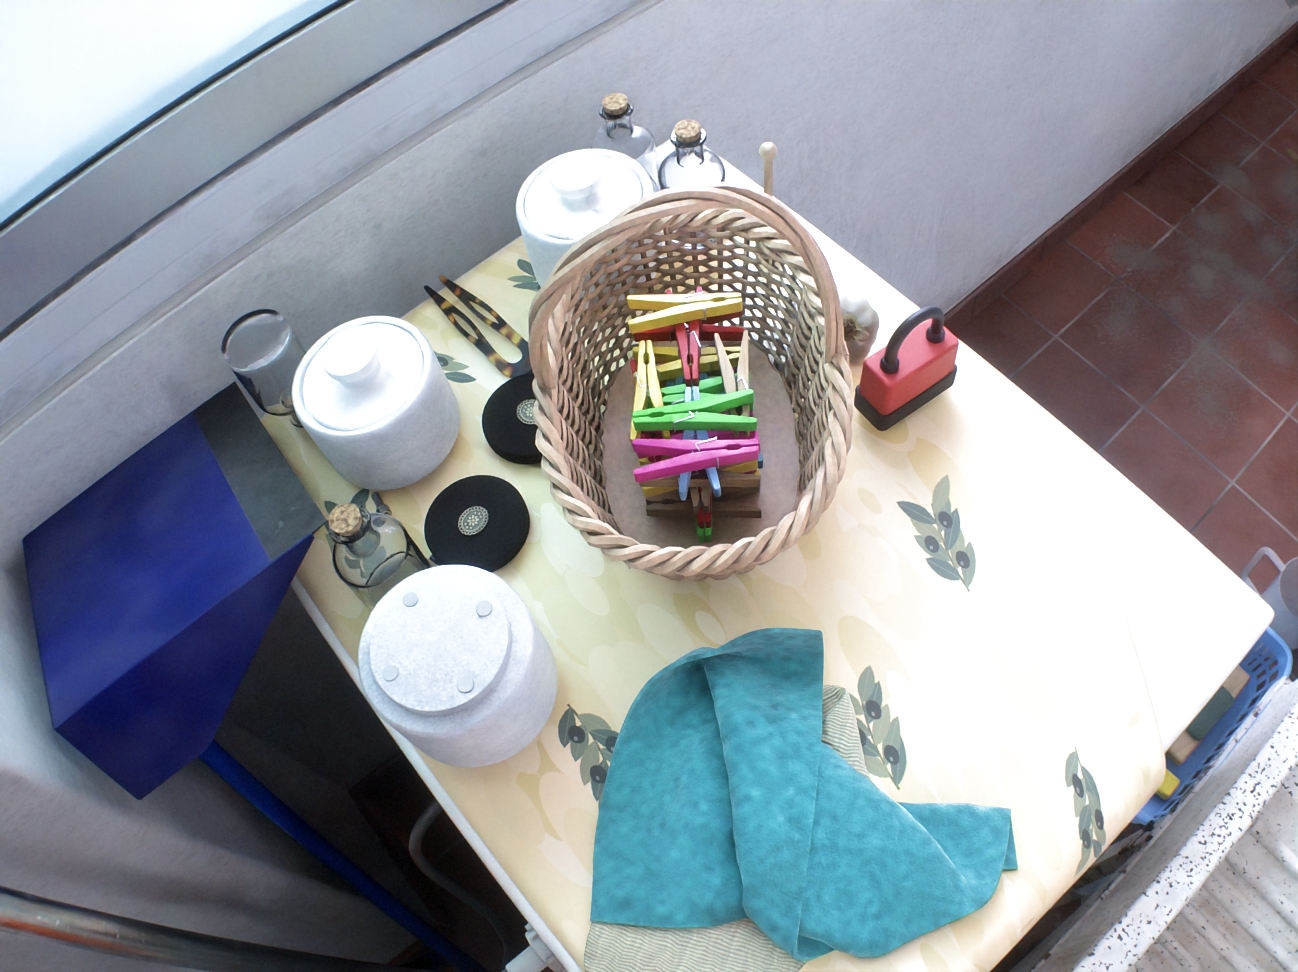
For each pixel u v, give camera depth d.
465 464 0.695
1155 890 0.573
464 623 0.526
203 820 0.770
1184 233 1.810
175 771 0.599
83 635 0.592
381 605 0.545
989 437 0.666
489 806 0.578
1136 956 0.555
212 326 0.716
